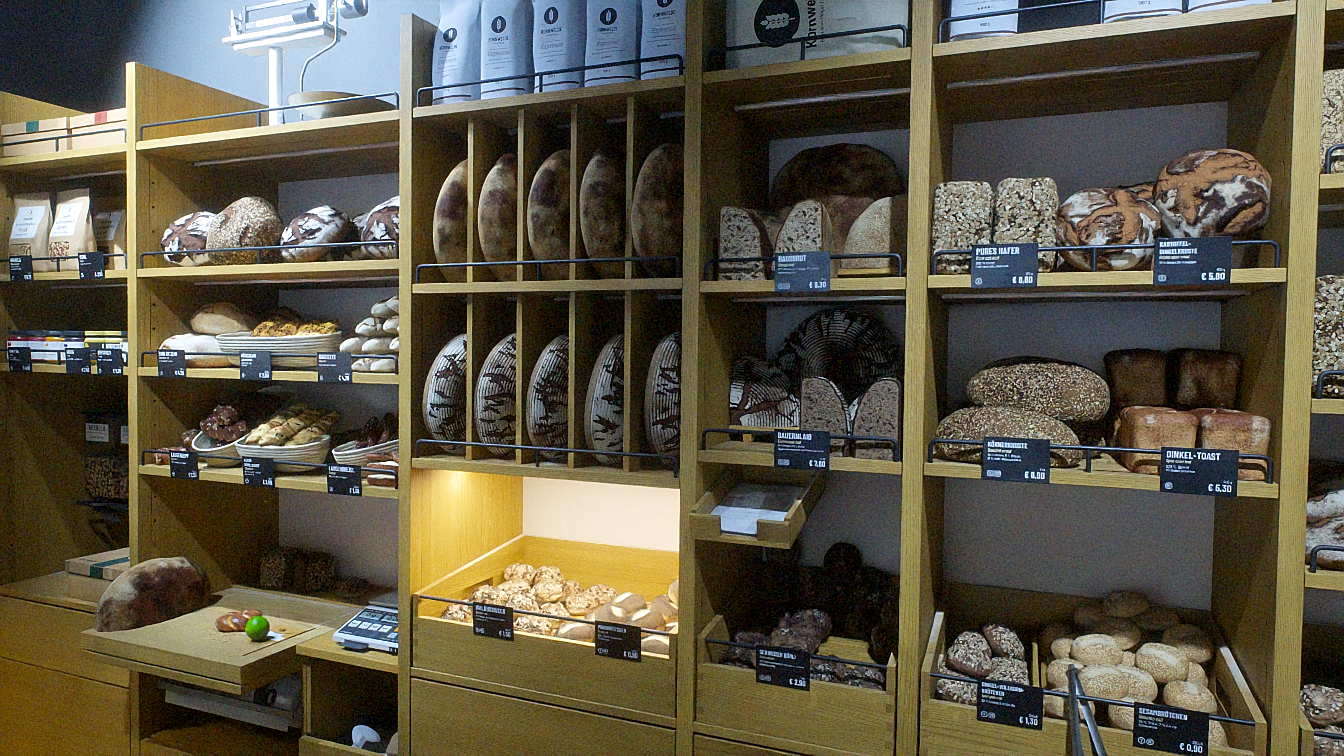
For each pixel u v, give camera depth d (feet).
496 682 6.036
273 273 6.822
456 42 6.198
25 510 8.511
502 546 7.328
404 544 6.307
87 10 9.919
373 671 7.532
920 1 4.797
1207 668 5.381
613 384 5.663
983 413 4.886
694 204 5.354
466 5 6.274
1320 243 5.356
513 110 5.971
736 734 5.333
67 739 7.887
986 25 4.803
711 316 5.584
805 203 5.183
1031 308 6.014
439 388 6.145
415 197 6.247
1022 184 4.710
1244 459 4.315
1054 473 4.594
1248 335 4.868
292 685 7.033
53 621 7.924
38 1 10.259
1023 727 4.691
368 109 6.886
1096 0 4.468
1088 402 4.848
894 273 5.480
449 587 6.628
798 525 5.258
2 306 8.275
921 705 4.901
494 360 6.053
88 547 9.095
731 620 5.921
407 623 6.314
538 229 5.853
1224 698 5.088
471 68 6.177
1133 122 5.741
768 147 6.702
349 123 6.422
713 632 5.578
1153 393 5.123
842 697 5.078
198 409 7.960
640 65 5.815
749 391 5.890
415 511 6.332
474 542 7.026
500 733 6.019
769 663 5.239
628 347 5.665
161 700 7.687
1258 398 4.626
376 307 6.595
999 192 4.752
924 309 4.829
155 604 7.237
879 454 5.013
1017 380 5.004
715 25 5.520
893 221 5.467
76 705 7.825
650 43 5.561
